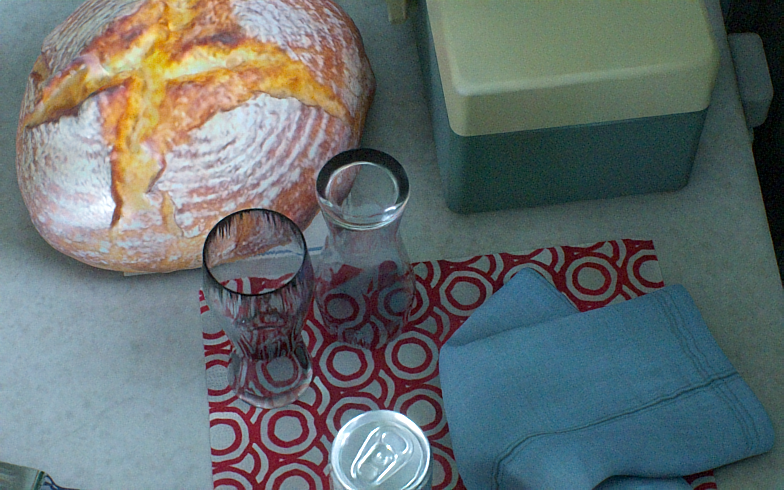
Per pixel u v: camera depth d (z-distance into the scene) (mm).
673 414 980
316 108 1030
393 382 1016
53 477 983
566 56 980
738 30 1487
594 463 922
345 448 850
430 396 1011
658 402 990
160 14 1022
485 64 977
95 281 1054
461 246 1068
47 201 1016
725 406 986
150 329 1036
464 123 993
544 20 994
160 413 1005
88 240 1017
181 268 1035
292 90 1024
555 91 977
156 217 1003
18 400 1009
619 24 993
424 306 1044
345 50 1073
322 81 1041
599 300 1047
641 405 988
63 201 1009
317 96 1037
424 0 1067
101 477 983
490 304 1031
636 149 1040
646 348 1012
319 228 1075
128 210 1002
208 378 1017
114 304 1045
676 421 974
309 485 980
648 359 1009
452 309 1043
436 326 1036
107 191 996
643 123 1017
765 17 1393
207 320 1038
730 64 1151
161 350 1028
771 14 1375
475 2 1001
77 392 1012
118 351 1027
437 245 1069
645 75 977
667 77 981
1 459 989
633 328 1015
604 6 1000
